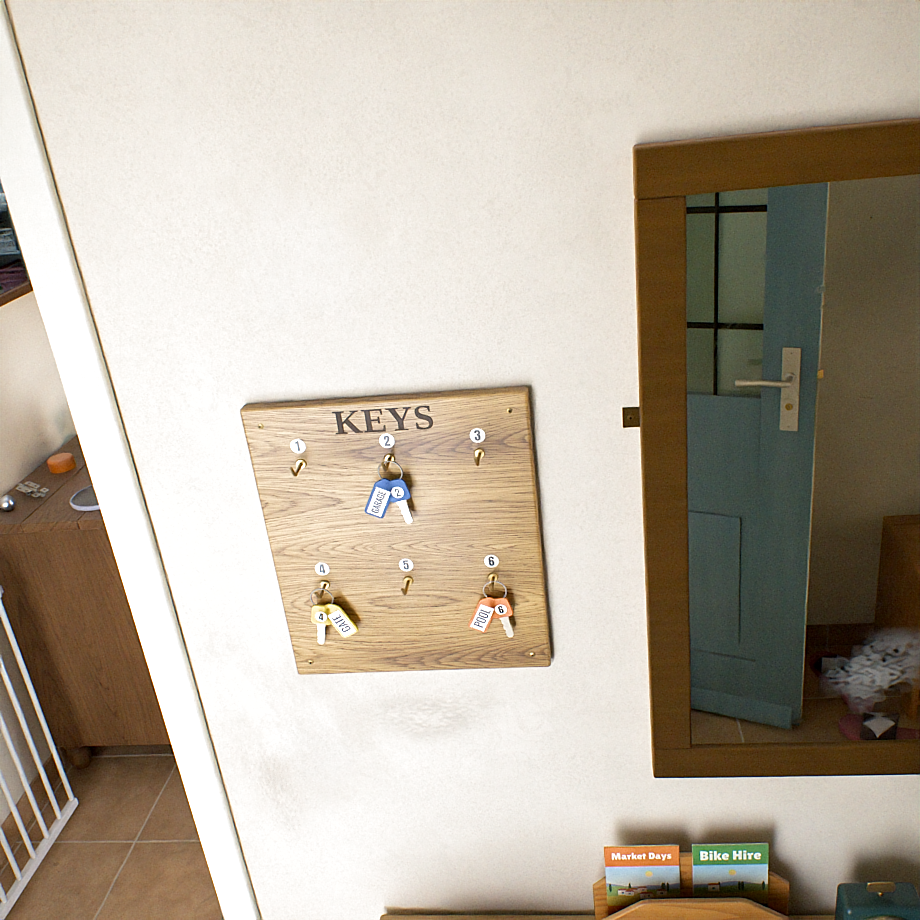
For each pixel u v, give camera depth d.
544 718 1.114
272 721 1.152
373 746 1.155
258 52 0.827
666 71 0.805
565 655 1.073
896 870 1.166
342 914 1.287
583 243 0.873
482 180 0.857
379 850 1.229
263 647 1.105
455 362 0.933
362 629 1.060
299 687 1.126
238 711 1.150
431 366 0.937
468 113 0.833
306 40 0.820
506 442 0.946
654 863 1.140
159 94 0.850
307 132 0.852
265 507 1.003
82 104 0.859
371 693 1.121
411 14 0.804
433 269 0.895
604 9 0.789
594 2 0.788
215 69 0.836
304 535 1.014
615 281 0.885
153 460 1.011
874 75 0.792
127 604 2.510
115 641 2.567
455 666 1.071
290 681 1.124
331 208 0.879
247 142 0.861
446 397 0.932
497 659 1.062
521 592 1.021
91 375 0.961
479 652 1.060
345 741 1.156
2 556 2.479
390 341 0.930
